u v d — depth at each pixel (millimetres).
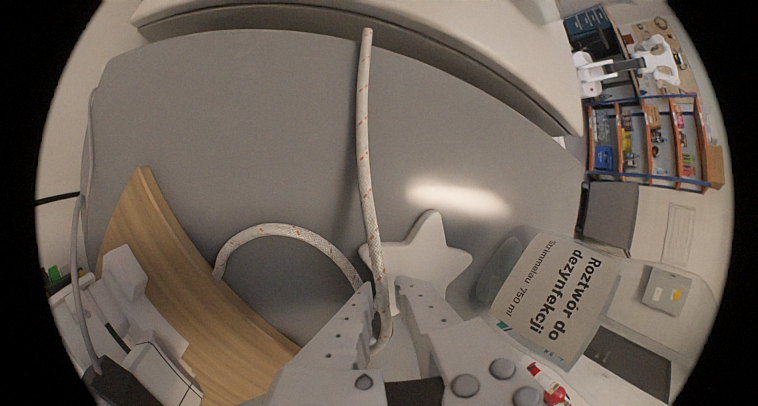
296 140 94
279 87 86
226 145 82
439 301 75
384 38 132
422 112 111
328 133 98
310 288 106
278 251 98
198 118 74
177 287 69
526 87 147
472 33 114
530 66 136
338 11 102
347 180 104
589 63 1070
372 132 104
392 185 112
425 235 115
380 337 97
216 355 79
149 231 61
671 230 635
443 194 122
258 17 96
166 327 63
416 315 68
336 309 112
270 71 83
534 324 81
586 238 1889
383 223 113
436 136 116
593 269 69
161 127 65
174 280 69
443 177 120
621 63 712
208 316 77
